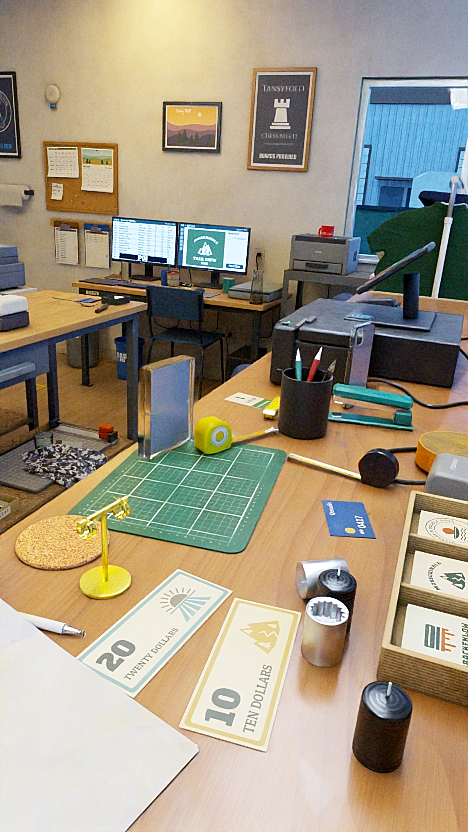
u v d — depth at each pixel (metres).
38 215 4.748
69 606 0.545
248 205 4.098
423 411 1.128
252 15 3.706
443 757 0.418
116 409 3.876
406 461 0.901
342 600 0.514
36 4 4.196
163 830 0.359
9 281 2.804
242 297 3.736
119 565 0.609
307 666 0.492
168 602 0.557
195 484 0.784
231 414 1.050
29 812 0.363
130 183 4.368
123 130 4.257
